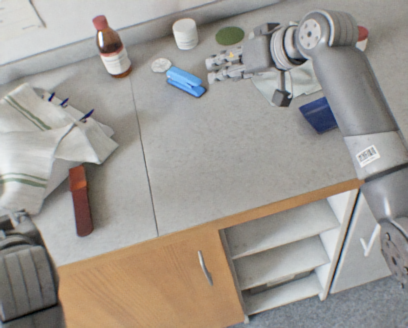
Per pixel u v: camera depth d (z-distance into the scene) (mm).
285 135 774
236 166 748
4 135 795
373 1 993
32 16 937
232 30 1009
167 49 1013
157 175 767
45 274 390
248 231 967
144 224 704
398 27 915
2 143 783
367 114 473
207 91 891
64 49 1012
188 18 1029
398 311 1353
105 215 730
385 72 832
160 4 999
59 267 681
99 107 919
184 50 998
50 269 403
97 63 1027
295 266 1136
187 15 1022
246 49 621
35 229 493
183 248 789
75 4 945
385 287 1411
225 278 971
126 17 1004
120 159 809
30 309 390
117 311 971
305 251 1159
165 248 770
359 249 1096
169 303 1013
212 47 986
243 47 626
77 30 999
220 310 1162
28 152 741
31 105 885
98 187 774
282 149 754
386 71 834
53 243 712
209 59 722
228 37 996
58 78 1016
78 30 1000
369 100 476
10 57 1010
